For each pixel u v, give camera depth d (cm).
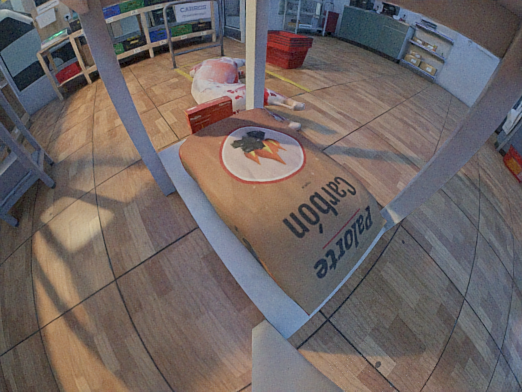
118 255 47.4
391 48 241.9
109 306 38.2
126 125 35.0
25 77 166.0
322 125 88.2
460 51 158.3
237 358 34.9
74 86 156.0
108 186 62.2
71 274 40.9
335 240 25.6
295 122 82.4
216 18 219.0
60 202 56.2
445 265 47.1
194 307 41.7
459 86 199.4
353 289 45.2
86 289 39.4
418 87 174.9
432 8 10.8
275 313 29.0
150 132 81.8
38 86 113.6
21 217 48.8
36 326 26.6
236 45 195.9
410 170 74.2
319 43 245.7
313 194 28.2
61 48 205.5
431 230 55.7
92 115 98.0
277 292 31.2
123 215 55.4
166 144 76.2
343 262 27.4
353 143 81.6
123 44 144.7
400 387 26.5
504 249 47.3
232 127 37.0
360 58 211.7
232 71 94.0
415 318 38.2
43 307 31.5
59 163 70.1
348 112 99.3
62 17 80.5
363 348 35.4
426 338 33.8
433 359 29.1
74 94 135.8
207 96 69.8
